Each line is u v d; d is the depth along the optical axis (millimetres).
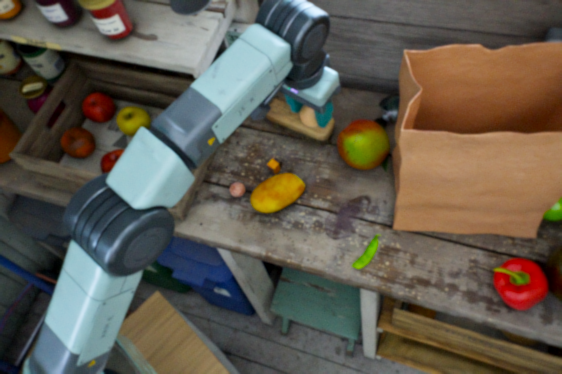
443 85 914
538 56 832
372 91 1309
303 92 772
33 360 740
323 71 752
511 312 973
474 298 994
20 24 1067
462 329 1272
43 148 1240
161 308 1289
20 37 1053
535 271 933
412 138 787
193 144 617
